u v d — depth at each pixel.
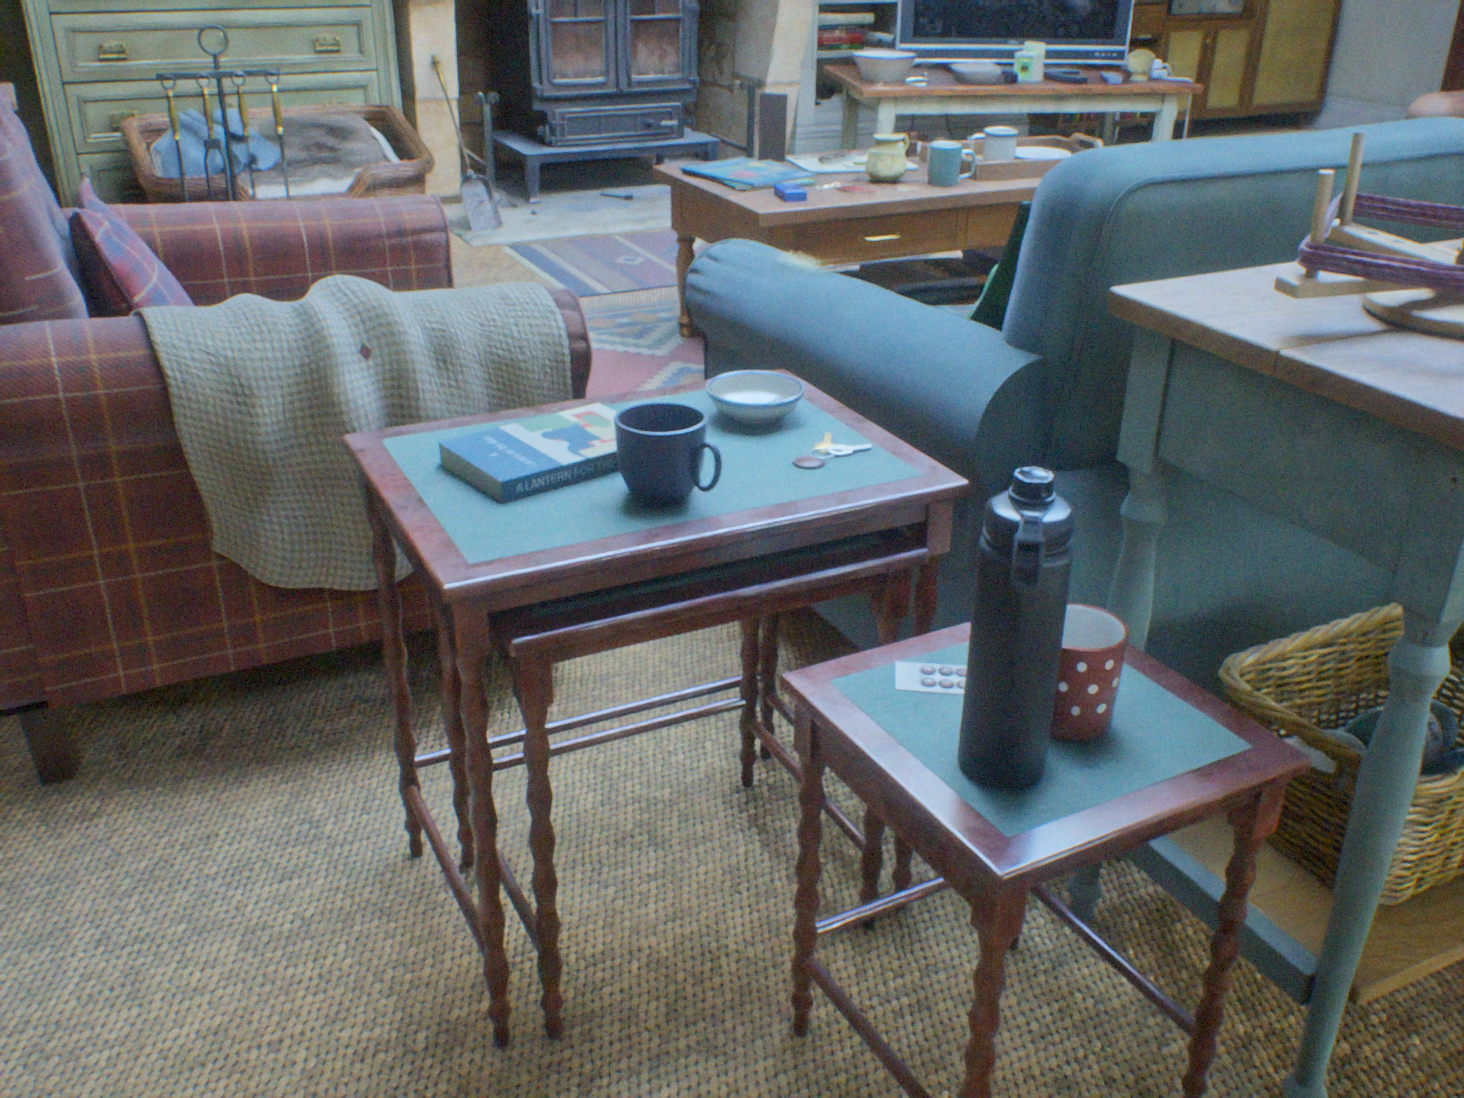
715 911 1.628
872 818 1.529
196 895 1.643
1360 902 1.215
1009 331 1.563
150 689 2.059
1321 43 6.821
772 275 1.977
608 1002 1.494
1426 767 1.477
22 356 1.563
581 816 1.791
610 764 1.897
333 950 1.561
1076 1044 1.447
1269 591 1.744
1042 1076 1.408
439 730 1.968
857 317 1.762
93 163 4.395
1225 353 1.190
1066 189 1.440
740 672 2.123
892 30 6.054
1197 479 1.604
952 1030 1.463
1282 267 1.385
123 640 1.758
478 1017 1.472
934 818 1.083
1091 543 1.566
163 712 2.002
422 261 2.393
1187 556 1.643
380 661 2.140
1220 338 1.192
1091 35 5.329
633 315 3.856
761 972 1.538
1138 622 1.423
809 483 1.376
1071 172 1.443
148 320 1.632
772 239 3.106
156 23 4.318
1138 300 1.275
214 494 1.693
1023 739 1.092
